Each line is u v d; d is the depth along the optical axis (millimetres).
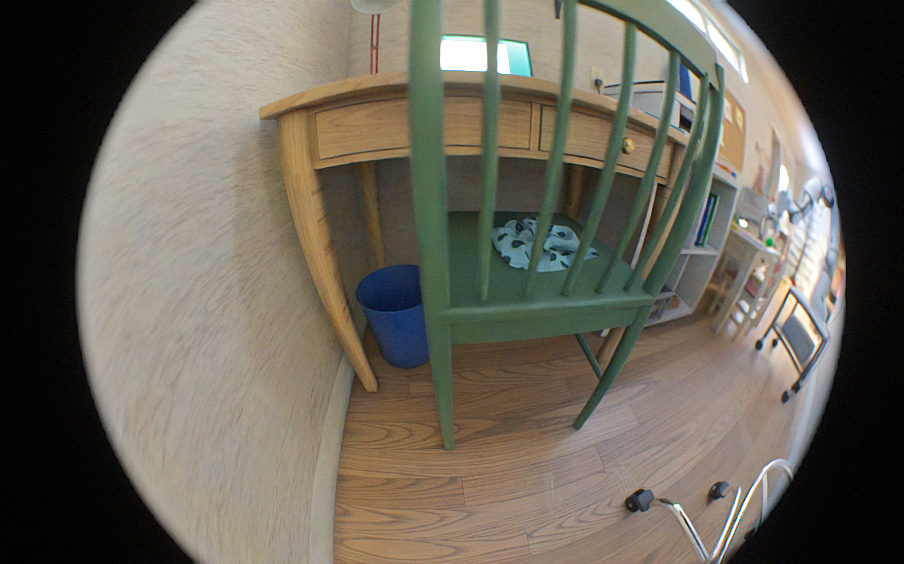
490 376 719
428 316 302
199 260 173
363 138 305
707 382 554
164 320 109
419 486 428
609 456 451
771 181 933
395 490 413
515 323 330
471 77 244
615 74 619
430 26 105
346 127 290
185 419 103
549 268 377
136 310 66
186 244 148
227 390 196
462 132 320
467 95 288
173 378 106
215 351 190
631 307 326
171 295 124
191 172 135
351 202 787
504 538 311
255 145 256
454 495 412
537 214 652
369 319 628
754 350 577
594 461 449
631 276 312
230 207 227
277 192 349
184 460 71
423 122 158
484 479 447
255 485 170
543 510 362
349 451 485
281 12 139
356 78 223
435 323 304
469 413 610
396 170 824
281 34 185
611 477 397
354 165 787
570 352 789
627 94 136
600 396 457
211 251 196
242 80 162
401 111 290
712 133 140
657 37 79
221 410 172
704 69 82
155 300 97
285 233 390
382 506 372
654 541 180
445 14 482
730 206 572
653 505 238
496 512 371
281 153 277
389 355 704
